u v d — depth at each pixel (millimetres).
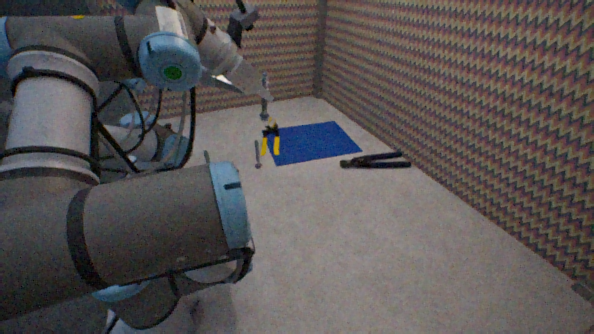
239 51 1088
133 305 336
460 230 654
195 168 186
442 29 673
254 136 1015
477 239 632
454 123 708
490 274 557
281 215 680
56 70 215
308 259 575
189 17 323
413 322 475
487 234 646
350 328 464
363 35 949
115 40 243
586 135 476
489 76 599
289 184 784
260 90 470
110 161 2313
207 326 461
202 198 167
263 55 1142
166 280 346
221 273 333
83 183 183
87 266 147
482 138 649
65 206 151
